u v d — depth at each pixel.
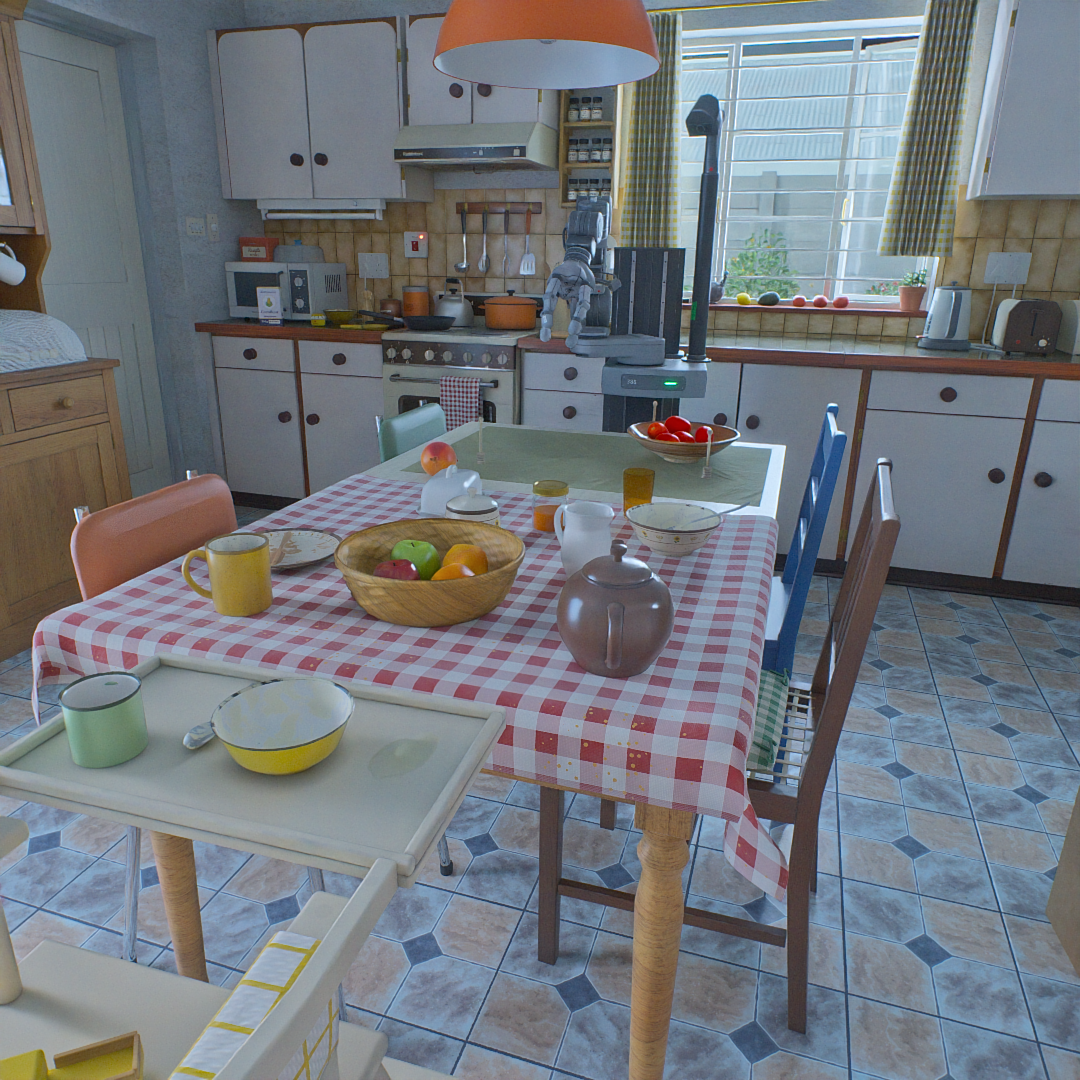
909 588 3.219
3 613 2.518
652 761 0.839
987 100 3.014
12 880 1.661
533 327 3.671
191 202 3.692
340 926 0.571
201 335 3.837
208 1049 0.507
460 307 3.713
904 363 2.930
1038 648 2.734
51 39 3.152
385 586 1.025
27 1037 0.698
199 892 1.638
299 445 3.854
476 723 0.847
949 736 2.218
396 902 1.621
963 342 3.129
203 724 0.822
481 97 3.365
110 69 3.424
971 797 1.967
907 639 2.784
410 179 3.630
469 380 3.344
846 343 3.319
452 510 1.340
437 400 3.485
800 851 1.256
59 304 3.318
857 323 3.483
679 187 3.486
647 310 2.538
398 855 0.639
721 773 0.820
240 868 1.703
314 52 3.519
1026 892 1.672
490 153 3.274
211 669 0.934
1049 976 1.476
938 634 2.825
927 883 1.692
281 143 3.689
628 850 1.773
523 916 1.591
